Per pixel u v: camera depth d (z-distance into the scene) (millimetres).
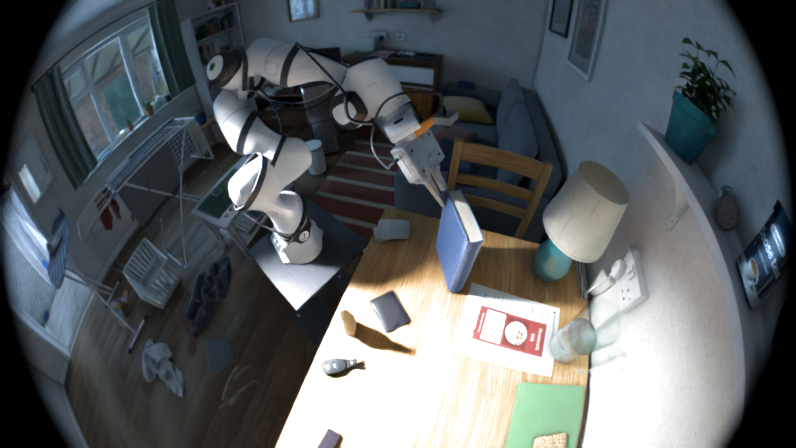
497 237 805
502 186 1003
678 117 205
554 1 1123
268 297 1433
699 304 191
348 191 2040
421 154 539
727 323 101
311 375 530
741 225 105
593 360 502
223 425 859
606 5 491
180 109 2059
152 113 1664
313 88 1853
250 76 545
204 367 1072
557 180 1061
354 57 1951
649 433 169
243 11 1993
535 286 680
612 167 636
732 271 83
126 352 955
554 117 1321
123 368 858
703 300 182
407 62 1842
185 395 915
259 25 2147
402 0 1719
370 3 1679
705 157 205
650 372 264
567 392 449
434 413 472
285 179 608
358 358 566
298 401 482
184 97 2049
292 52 482
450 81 2226
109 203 812
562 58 1143
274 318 1344
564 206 501
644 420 205
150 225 1154
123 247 1622
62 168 662
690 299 221
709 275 180
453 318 633
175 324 1220
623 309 421
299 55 494
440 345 586
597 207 419
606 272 587
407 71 1922
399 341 596
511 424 425
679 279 269
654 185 404
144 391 819
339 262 829
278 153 581
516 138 1169
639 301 383
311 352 1226
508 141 1296
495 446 400
